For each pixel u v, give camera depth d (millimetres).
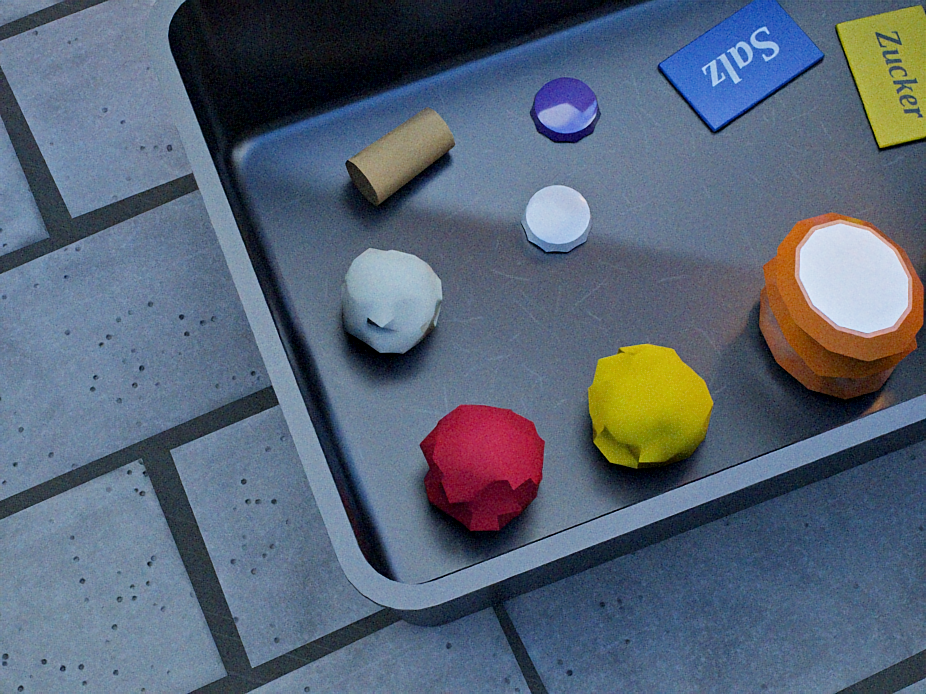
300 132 827
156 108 837
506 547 765
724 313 799
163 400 791
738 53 836
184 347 799
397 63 823
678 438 751
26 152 831
